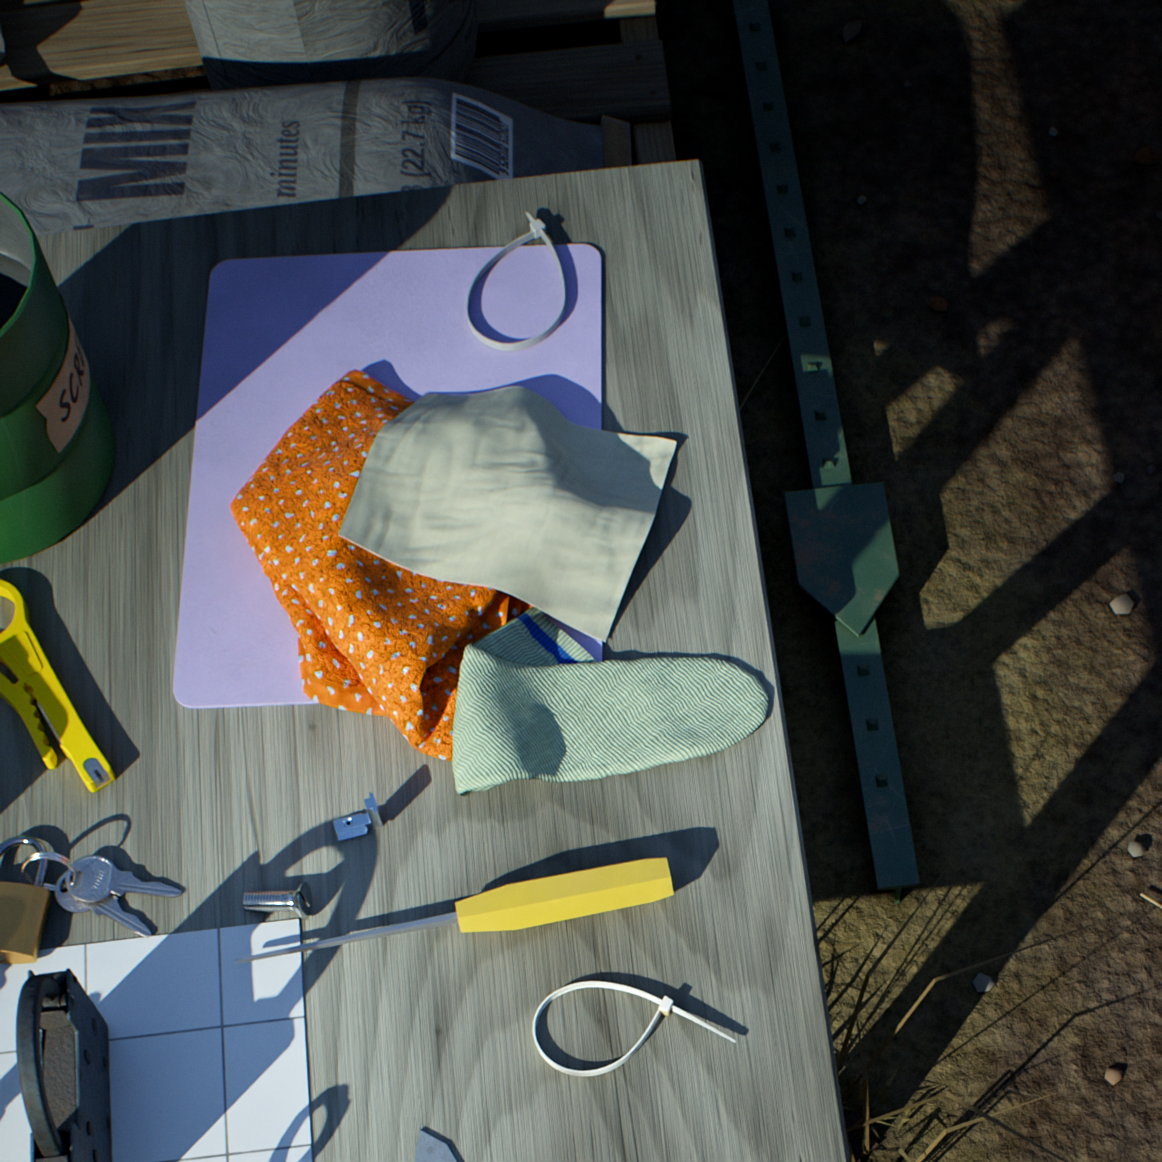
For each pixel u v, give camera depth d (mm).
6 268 1113
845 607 1985
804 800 1963
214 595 1140
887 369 2130
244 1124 1038
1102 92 2257
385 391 1176
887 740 1943
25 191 1699
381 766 1106
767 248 2184
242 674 1123
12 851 1091
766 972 1065
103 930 1075
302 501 1120
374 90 1762
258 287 1211
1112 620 2033
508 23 2139
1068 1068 1873
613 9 2140
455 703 1101
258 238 1227
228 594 1140
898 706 1997
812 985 1063
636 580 1144
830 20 2294
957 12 2300
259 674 1123
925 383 2124
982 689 2003
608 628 1130
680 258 1219
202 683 1121
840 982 1901
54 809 1099
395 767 1106
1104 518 2072
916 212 2199
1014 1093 1866
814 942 1071
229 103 1757
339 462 1126
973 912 1923
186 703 1117
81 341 1202
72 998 992
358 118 1738
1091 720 1993
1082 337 2145
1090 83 2262
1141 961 1909
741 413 2113
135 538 1155
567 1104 1042
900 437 2102
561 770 1100
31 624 1137
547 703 1106
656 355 1195
